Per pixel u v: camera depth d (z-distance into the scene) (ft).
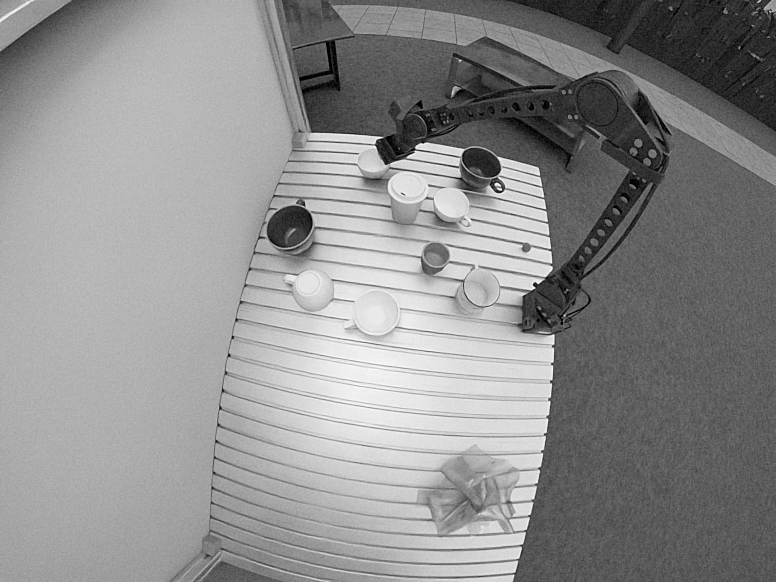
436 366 2.088
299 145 2.703
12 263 0.461
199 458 1.610
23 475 0.444
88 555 0.592
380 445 1.935
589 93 0.747
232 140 1.668
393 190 2.073
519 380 2.079
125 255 0.977
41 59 0.392
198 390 1.668
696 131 7.613
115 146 0.780
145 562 0.879
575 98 0.812
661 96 8.284
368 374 2.068
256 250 2.373
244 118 1.726
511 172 2.674
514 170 2.720
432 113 1.690
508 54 5.481
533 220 2.539
